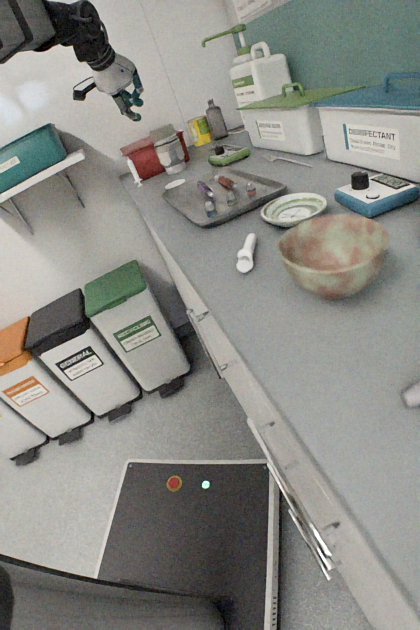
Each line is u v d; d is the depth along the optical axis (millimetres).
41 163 854
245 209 503
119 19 865
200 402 1358
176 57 997
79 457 1321
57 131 1006
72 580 296
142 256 1400
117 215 1260
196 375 1484
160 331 1294
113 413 1404
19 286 1263
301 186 531
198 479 846
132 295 1155
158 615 357
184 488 837
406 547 137
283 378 251
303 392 235
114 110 1035
